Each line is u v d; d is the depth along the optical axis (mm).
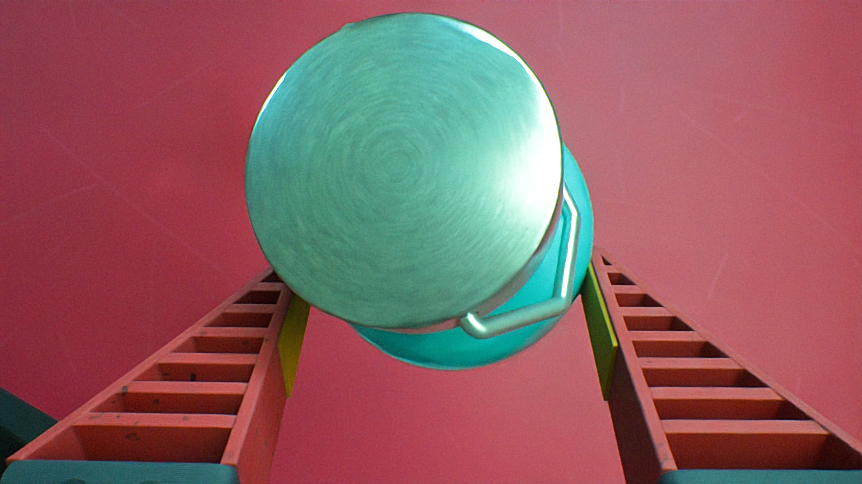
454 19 123
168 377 139
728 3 617
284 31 620
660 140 594
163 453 126
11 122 608
